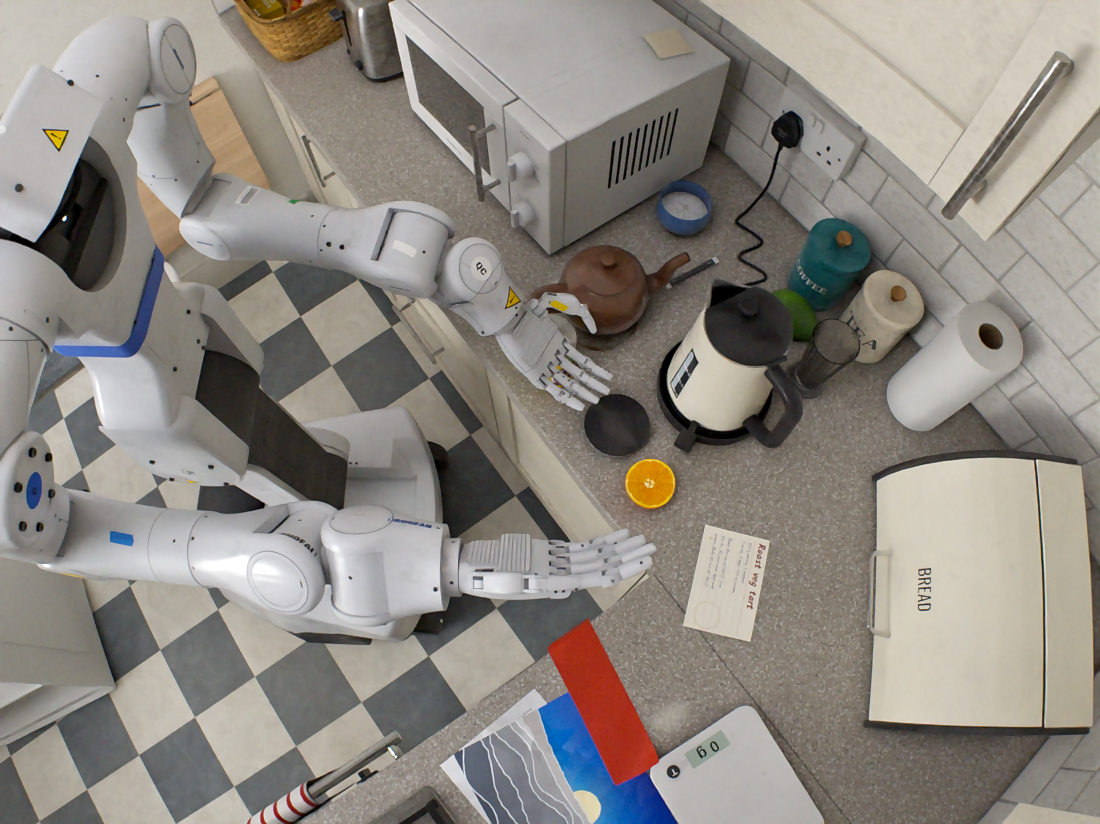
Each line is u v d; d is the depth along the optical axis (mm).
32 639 1389
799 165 1058
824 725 845
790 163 1074
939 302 961
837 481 975
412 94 1183
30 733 1627
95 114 430
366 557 569
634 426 985
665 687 872
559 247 1102
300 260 797
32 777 1577
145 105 605
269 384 2042
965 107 438
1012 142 413
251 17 1221
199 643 1749
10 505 405
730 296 883
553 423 1013
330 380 2044
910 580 835
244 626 1769
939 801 795
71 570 615
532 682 877
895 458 986
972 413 1013
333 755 1644
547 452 1324
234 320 834
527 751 842
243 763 1629
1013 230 765
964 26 395
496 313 810
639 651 891
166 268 1681
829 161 948
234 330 835
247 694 1700
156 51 557
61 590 1623
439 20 977
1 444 402
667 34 952
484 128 960
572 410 1020
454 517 1886
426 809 781
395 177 1192
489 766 835
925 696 754
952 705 723
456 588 588
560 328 958
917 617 806
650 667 883
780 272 1110
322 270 2193
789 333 820
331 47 1343
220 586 608
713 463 988
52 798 1559
